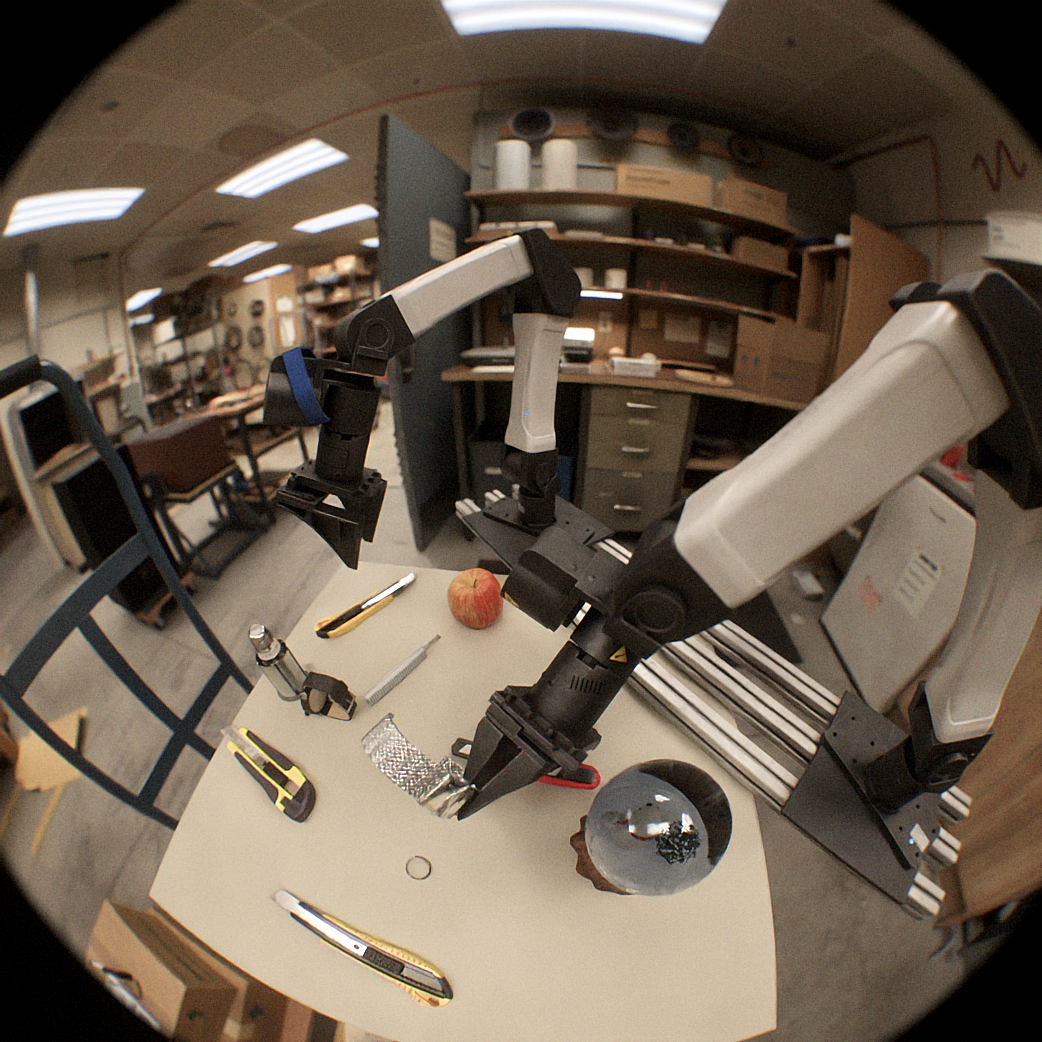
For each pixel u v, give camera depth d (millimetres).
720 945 136
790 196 1231
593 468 1635
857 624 1062
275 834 209
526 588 258
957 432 80
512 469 537
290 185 1904
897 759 174
